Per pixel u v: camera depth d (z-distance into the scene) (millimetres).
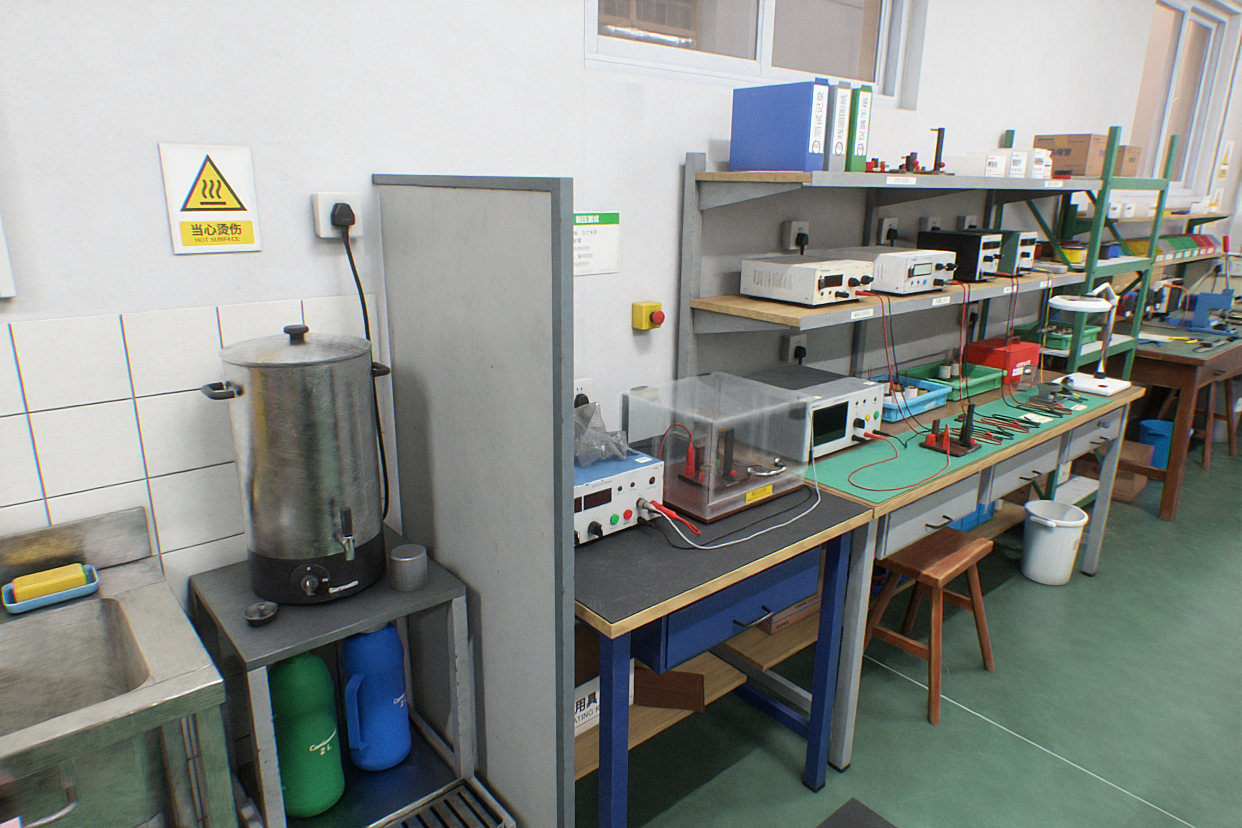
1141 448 4024
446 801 1573
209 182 1417
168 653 1185
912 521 2012
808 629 2414
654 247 2155
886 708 2338
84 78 1273
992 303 3557
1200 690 2449
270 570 1419
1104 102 3858
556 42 1817
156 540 1494
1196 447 4752
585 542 1616
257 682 1288
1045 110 3472
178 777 1529
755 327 2051
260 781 1341
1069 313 4167
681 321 2232
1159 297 4007
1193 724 2293
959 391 2700
